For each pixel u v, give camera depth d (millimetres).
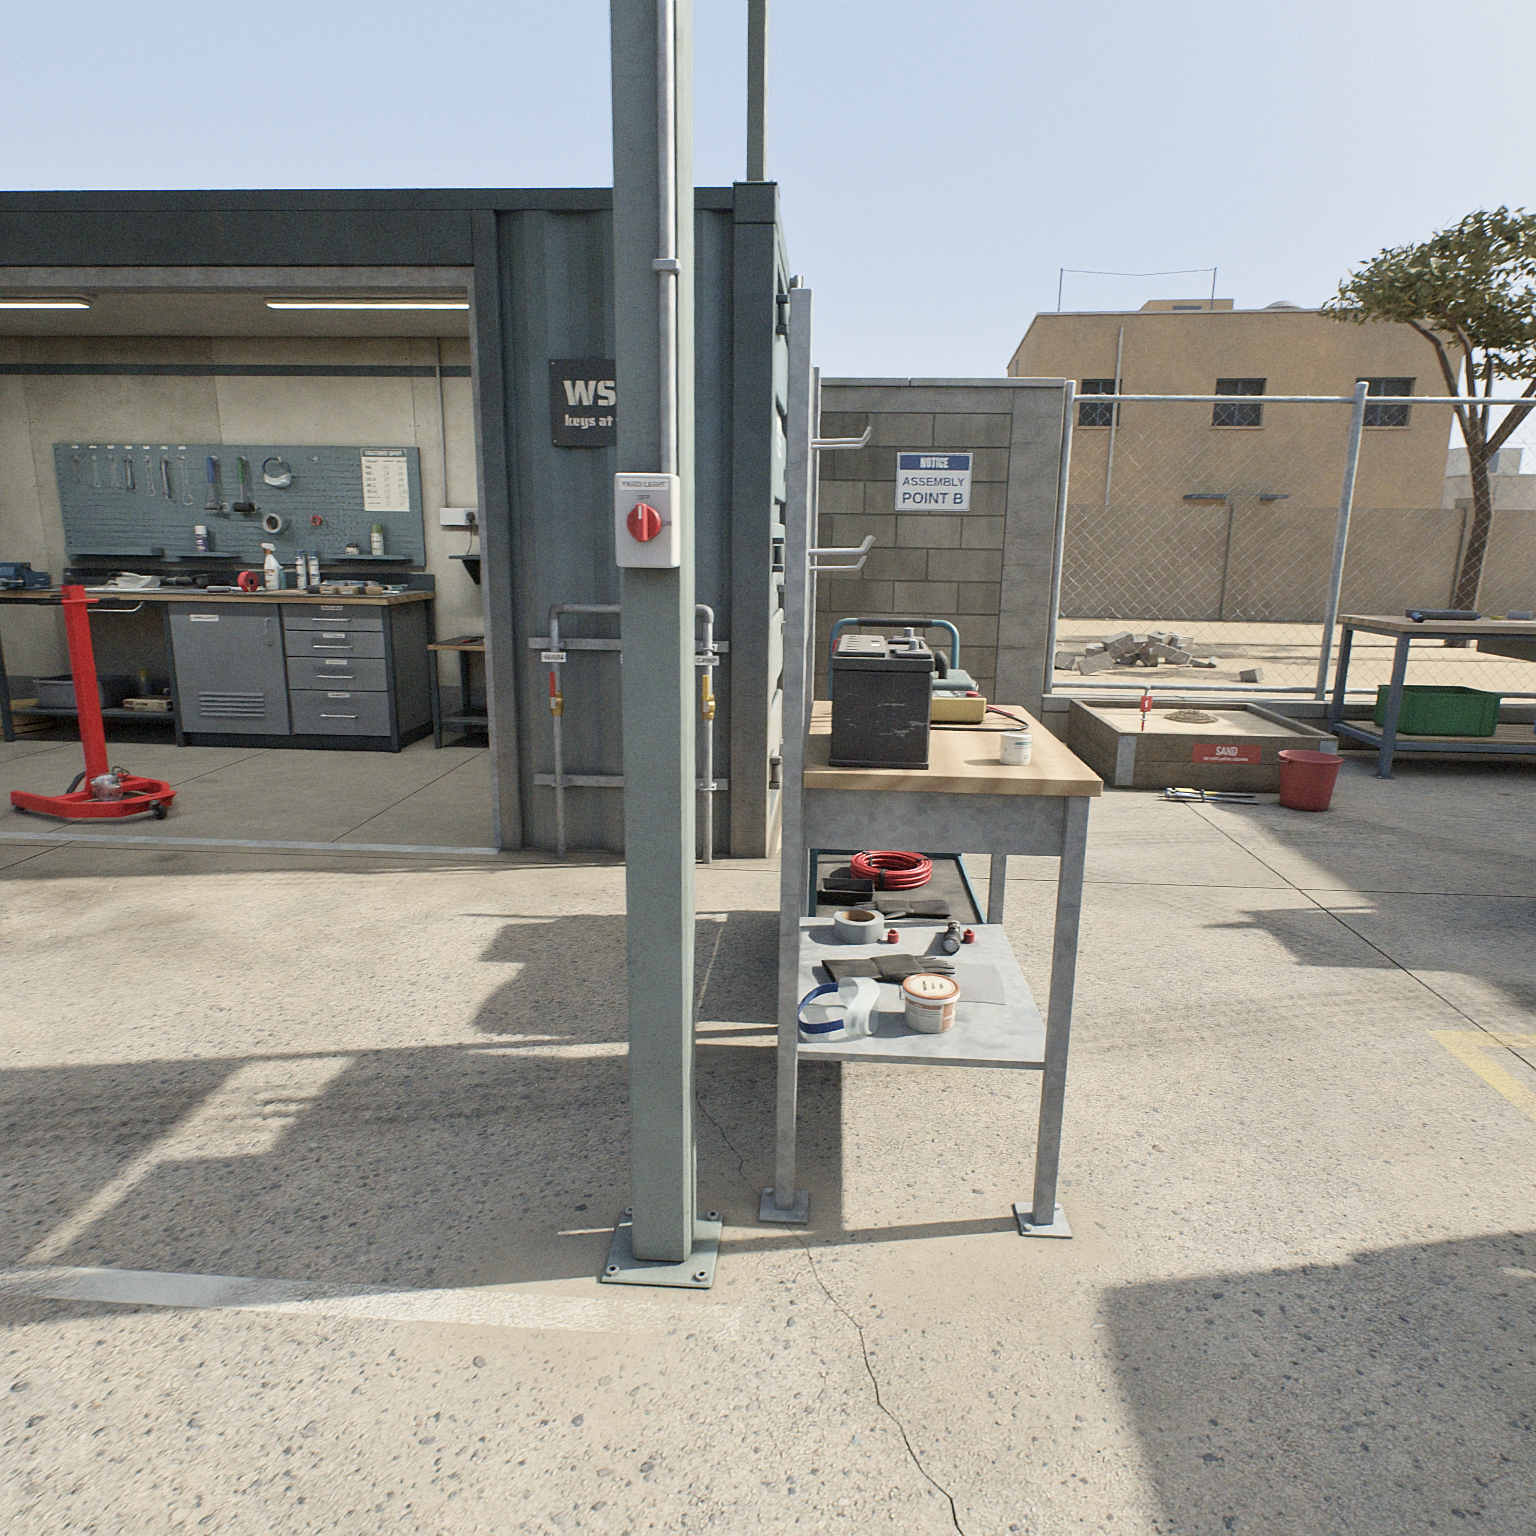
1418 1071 2411
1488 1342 1590
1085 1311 1641
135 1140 2063
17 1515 1275
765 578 3710
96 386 6041
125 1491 1309
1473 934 3276
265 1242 1772
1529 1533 1282
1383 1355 1561
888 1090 2293
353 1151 2037
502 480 3690
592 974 2877
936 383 5898
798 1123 2158
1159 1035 2569
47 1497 1300
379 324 5517
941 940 2351
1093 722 5603
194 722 5759
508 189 3475
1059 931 1717
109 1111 2164
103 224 3585
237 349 5942
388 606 5543
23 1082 2272
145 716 5791
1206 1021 2649
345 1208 1864
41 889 3489
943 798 1714
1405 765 5818
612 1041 2497
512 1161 2012
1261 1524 1288
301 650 5626
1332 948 3144
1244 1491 1333
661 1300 1651
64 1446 1372
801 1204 1886
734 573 3713
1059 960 1727
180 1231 1797
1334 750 5047
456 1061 2391
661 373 1389
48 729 6215
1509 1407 1470
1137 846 4177
